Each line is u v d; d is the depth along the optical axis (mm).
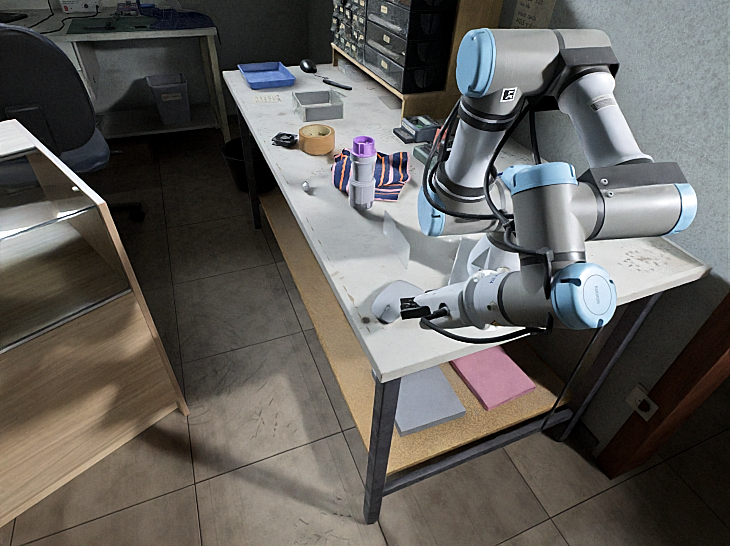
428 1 1267
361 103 1549
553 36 504
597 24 1032
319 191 1065
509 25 1292
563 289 395
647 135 978
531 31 505
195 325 1707
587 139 491
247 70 1773
